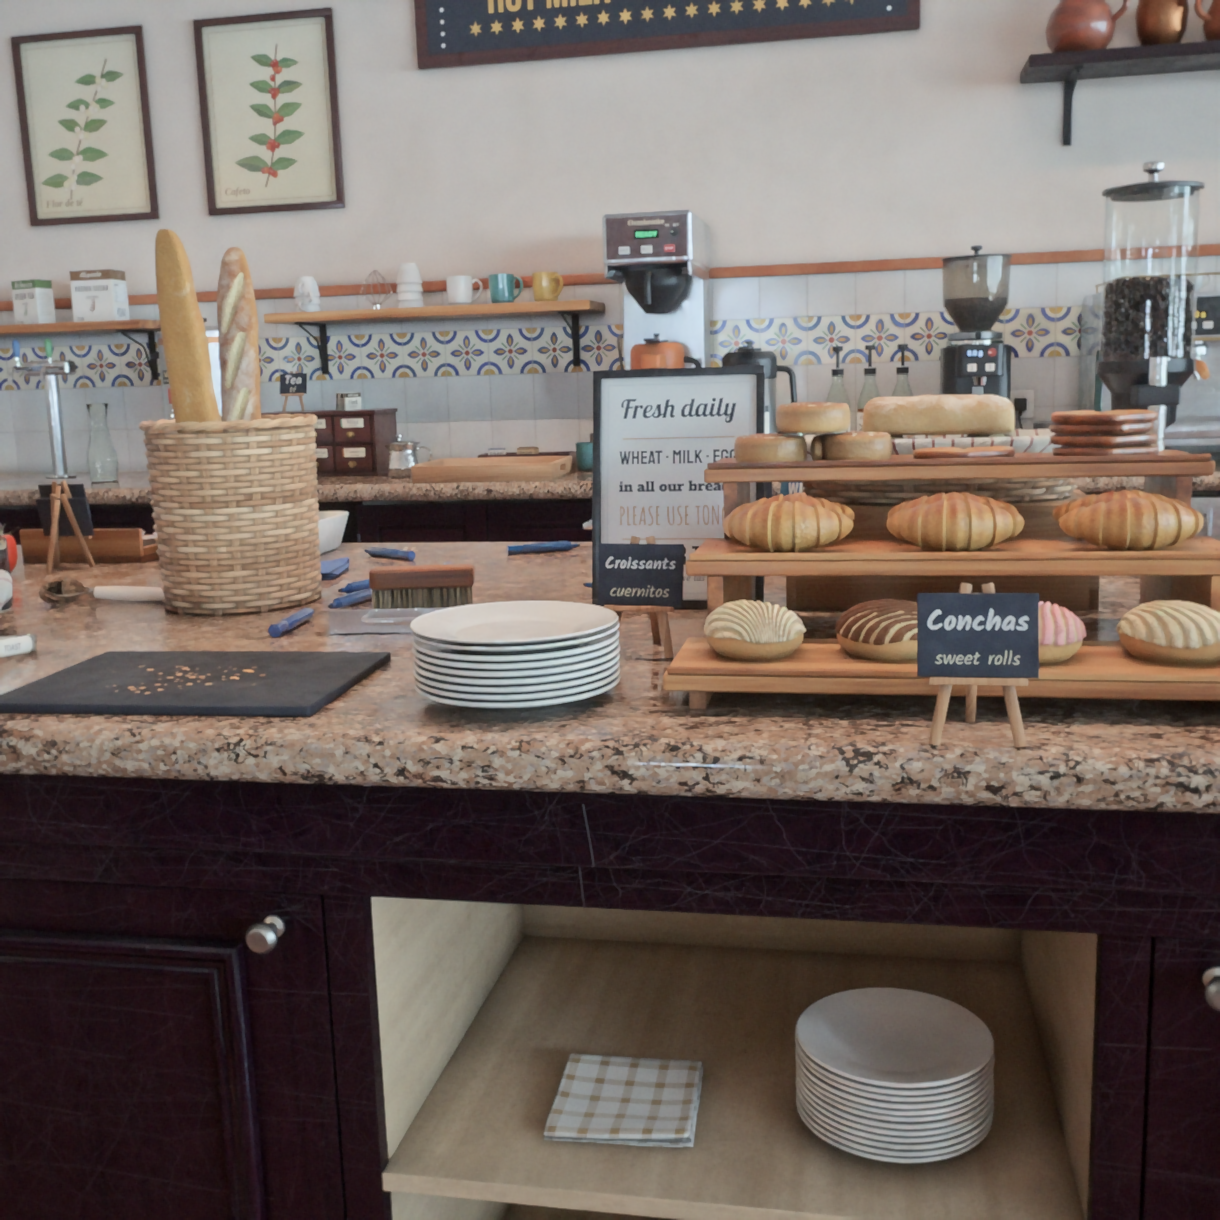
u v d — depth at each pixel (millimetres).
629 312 4049
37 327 4404
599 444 1720
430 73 4251
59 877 1303
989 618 1056
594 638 1201
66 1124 1368
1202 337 3455
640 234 3733
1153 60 3651
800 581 1670
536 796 1173
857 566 1304
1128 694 1115
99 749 1201
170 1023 1321
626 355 4074
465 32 4179
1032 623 1050
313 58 4315
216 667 1399
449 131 4273
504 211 4284
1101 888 1090
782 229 4123
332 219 4401
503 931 1738
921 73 3964
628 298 4042
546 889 1202
